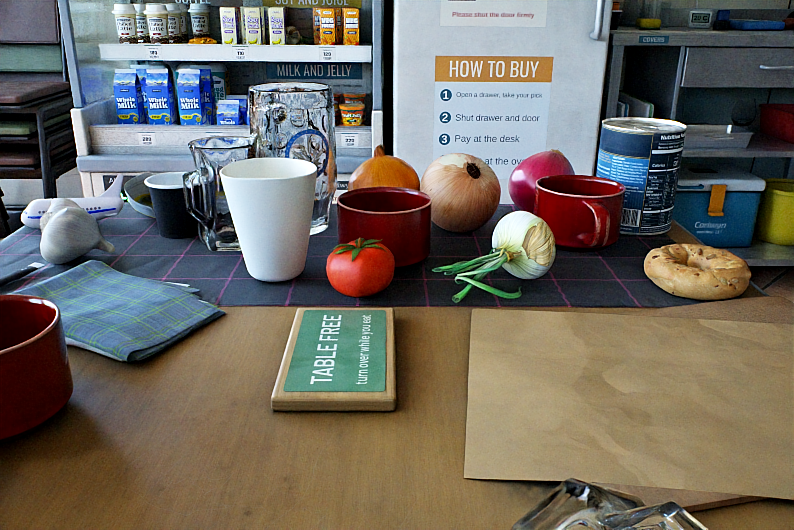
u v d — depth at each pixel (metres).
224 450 0.398
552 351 0.503
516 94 2.045
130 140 2.121
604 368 0.476
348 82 2.574
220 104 2.241
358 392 0.437
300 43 2.433
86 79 2.703
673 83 2.196
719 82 2.168
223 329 0.541
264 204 0.581
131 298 0.552
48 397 0.408
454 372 0.483
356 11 2.182
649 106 2.177
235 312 0.570
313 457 0.393
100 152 2.133
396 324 0.552
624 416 0.424
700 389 0.451
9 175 2.326
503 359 0.489
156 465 0.385
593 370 0.473
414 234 0.638
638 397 0.443
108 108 2.252
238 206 0.589
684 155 2.262
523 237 0.608
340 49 2.181
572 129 2.084
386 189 0.702
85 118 2.082
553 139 2.095
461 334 0.537
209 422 0.424
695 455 0.389
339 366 0.466
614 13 2.274
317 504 0.357
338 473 0.380
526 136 2.090
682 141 0.740
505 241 0.618
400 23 1.970
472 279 0.596
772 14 2.579
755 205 2.436
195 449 0.399
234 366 0.488
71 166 2.457
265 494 0.364
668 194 0.751
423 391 0.459
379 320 0.533
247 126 2.119
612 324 0.546
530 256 0.607
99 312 0.527
